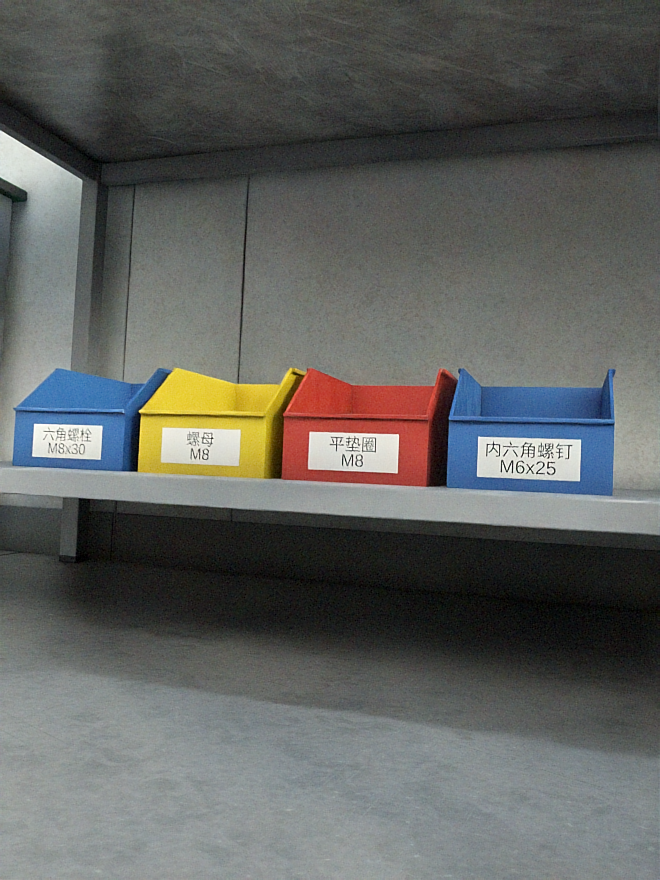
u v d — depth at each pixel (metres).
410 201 1.378
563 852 0.419
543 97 1.174
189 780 0.495
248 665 0.786
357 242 1.405
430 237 1.363
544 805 0.479
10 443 1.625
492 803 0.479
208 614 1.039
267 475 0.776
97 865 0.385
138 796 0.467
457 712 0.661
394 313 1.376
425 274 1.362
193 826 0.432
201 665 0.777
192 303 1.506
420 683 0.747
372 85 1.162
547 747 0.583
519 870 0.398
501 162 1.330
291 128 1.324
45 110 1.290
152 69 1.140
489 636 0.976
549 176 1.303
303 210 1.443
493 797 0.489
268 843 0.416
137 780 0.491
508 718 0.650
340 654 0.849
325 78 1.147
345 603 1.170
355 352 1.395
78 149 1.452
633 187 1.260
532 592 1.273
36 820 0.429
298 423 0.757
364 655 0.850
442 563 1.322
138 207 1.557
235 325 1.474
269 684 0.721
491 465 0.696
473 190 1.343
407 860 0.404
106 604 1.076
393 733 0.601
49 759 0.517
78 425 0.837
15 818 0.430
